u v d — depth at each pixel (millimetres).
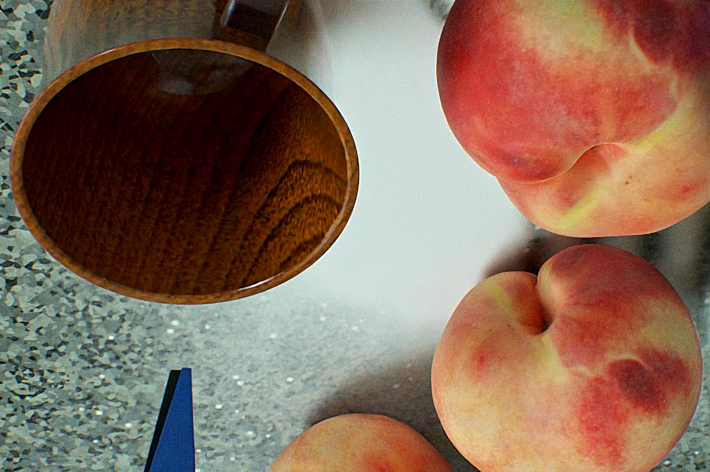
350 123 473
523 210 422
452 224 508
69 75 339
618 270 482
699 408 591
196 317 530
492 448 480
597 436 467
